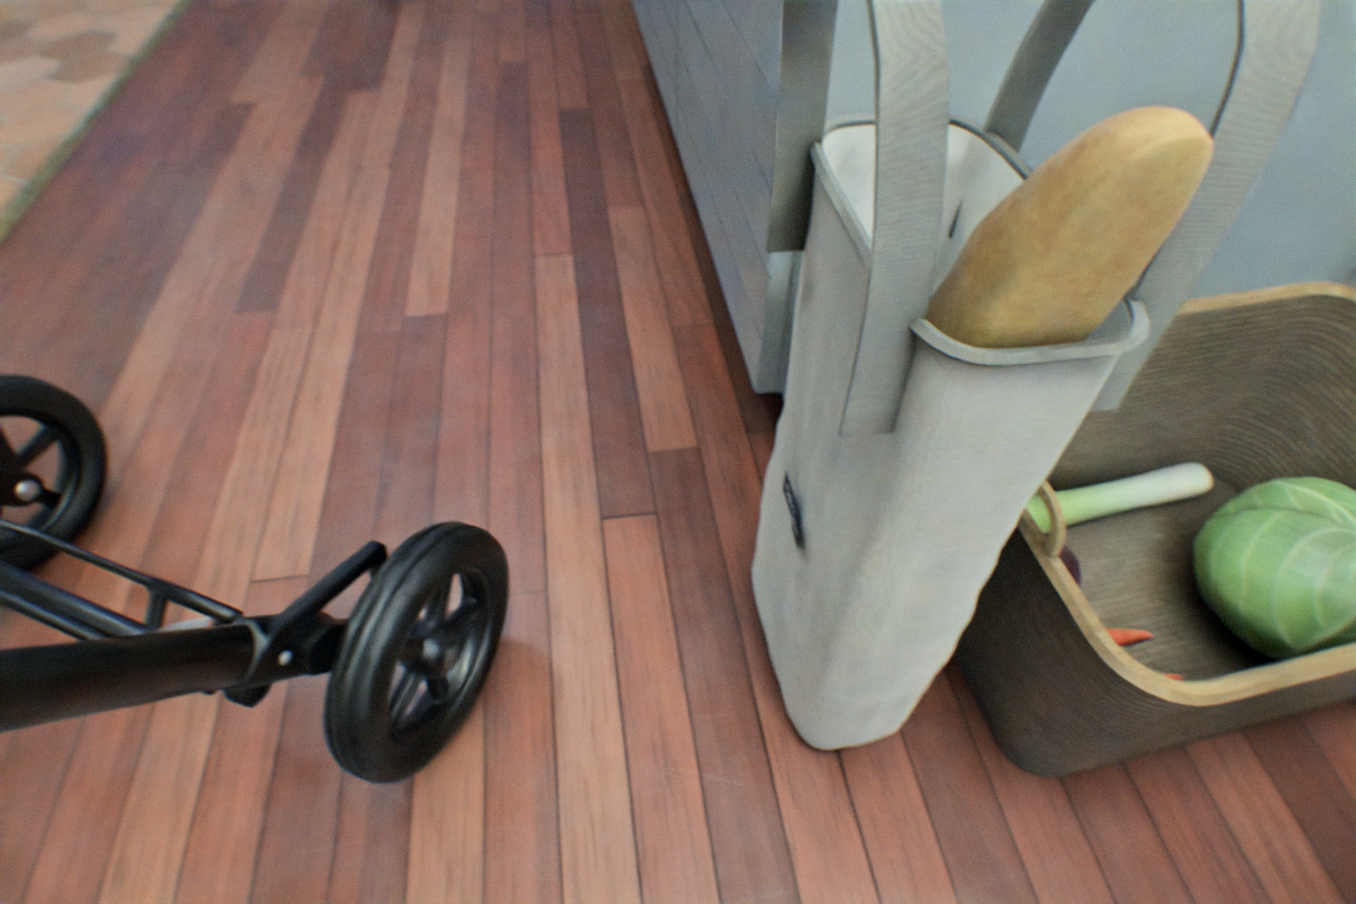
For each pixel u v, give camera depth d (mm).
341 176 1185
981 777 580
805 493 478
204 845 547
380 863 540
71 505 714
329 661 477
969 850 546
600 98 1364
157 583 542
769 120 560
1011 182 369
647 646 655
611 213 1108
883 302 277
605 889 530
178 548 721
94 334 933
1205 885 528
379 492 766
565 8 1672
